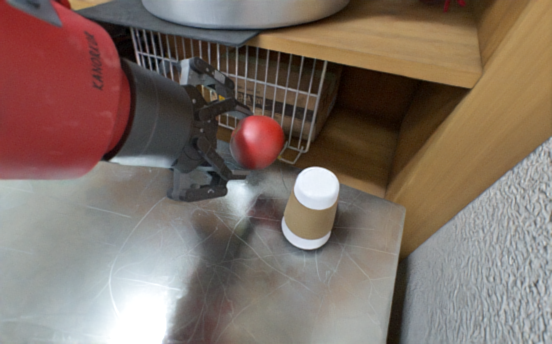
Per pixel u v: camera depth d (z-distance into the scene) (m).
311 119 0.682
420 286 0.446
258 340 0.235
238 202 0.346
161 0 0.339
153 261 0.289
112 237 0.311
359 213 0.332
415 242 0.511
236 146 0.272
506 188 0.310
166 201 0.348
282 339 0.235
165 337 0.238
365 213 0.332
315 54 0.327
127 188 0.365
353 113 0.847
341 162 0.683
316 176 0.241
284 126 0.751
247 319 0.247
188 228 0.319
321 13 0.359
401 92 0.743
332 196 0.227
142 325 0.245
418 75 0.287
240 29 0.342
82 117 0.109
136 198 0.353
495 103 0.269
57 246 0.304
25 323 0.249
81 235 0.313
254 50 0.819
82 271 0.282
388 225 0.319
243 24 0.332
